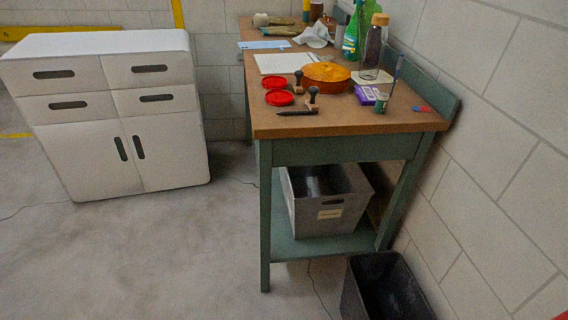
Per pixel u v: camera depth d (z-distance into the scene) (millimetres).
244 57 1267
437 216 1034
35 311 1328
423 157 1014
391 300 1270
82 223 1716
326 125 860
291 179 1693
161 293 1413
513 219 743
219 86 2111
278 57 1266
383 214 1432
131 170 1775
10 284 1420
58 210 1785
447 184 974
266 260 1269
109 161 1700
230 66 2033
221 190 1967
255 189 1986
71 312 1331
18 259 1524
